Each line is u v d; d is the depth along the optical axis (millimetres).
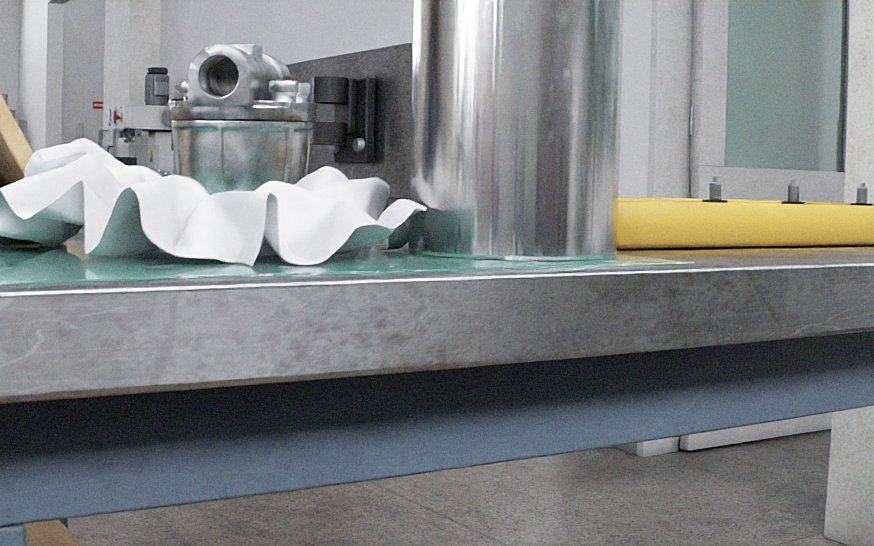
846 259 558
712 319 492
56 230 479
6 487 376
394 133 797
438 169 494
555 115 480
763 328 511
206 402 413
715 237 619
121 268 402
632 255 548
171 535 2806
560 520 3024
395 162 797
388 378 454
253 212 424
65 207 453
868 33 2708
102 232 449
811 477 3494
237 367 376
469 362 426
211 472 416
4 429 374
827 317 535
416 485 3350
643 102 3699
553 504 3176
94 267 404
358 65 838
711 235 618
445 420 470
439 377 467
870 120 2717
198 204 435
